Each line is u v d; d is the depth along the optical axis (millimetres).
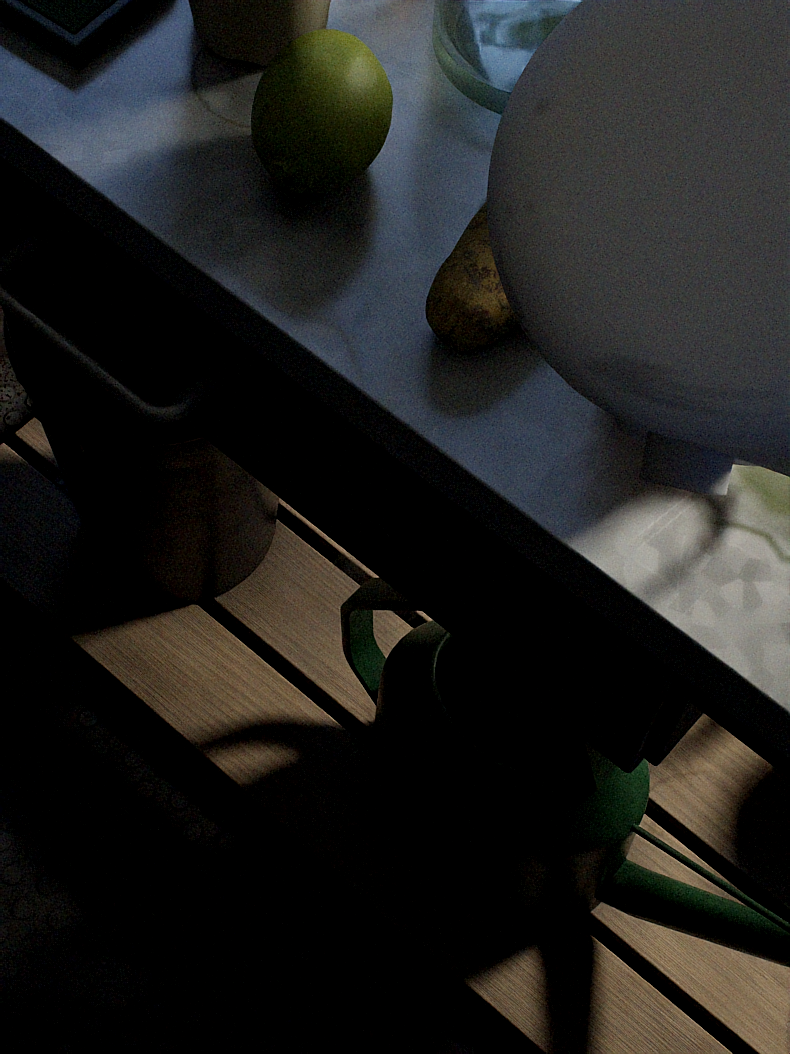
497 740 1390
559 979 1299
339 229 734
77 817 1494
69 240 805
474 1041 1411
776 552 662
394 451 708
